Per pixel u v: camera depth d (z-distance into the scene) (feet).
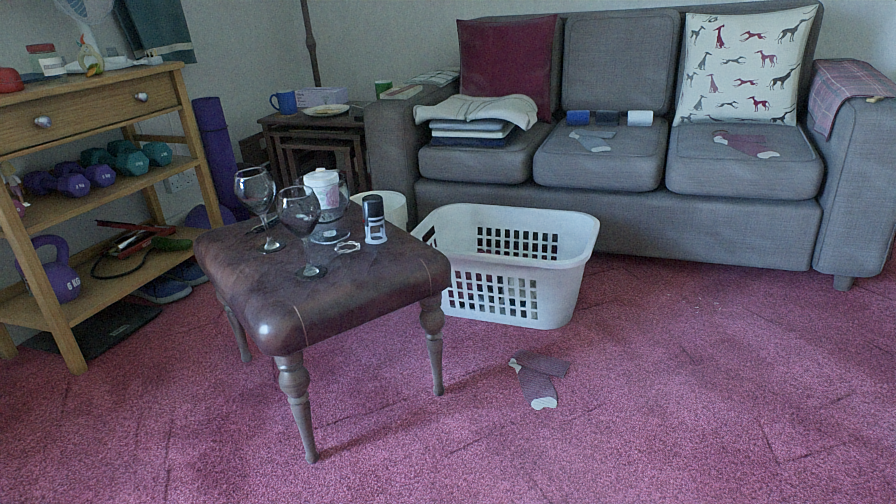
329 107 8.342
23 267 5.174
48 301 5.338
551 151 6.523
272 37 9.588
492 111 6.552
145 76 6.102
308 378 4.110
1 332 5.935
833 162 5.568
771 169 5.705
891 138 5.188
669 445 4.371
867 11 7.245
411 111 6.997
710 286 6.376
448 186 7.088
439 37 9.263
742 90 6.663
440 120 6.937
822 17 6.952
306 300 3.899
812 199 5.909
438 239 6.586
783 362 5.152
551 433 4.553
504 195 6.843
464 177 6.939
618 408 4.756
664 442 4.400
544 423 4.656
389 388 5.177
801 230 5.844
